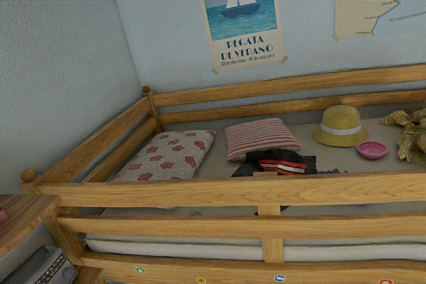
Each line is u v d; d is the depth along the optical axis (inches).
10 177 30.34
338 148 45.95
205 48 56.61
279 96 58.80
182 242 33.44
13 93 31.35
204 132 53.28
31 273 26.52
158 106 63.23
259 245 30.79
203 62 58.17
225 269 31.61
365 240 28.27
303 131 54.09
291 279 30.42
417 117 44.78
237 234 28.47
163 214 38.33
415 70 48.73
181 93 60.47
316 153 45.78
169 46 57.80
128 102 57.76
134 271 35.61
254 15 51.63
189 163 43.63
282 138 45.94
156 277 35.30
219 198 26.41
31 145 33.61
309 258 30.23
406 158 39.44
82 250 37.57
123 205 29.50
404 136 39.75
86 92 45.05
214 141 57.28
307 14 49.79
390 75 50.18
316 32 51.09
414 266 26.88
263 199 25.43
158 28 56.30
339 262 29.28
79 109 43.20
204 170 47.20
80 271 32.44
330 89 56.03
